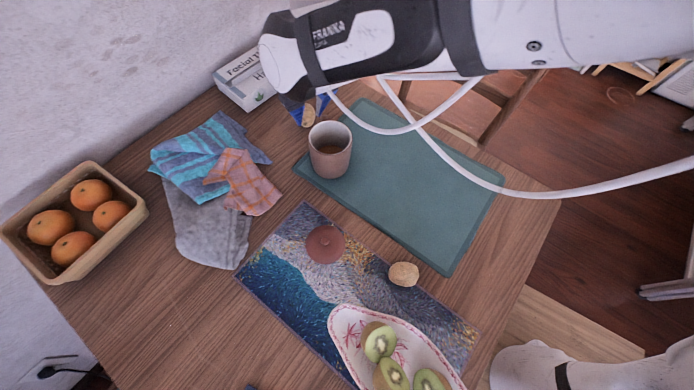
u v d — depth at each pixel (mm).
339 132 554
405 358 424
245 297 479
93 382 1007
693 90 1576
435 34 178
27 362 741
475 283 497
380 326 397
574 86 1724
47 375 789
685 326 1127
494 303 482
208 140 577
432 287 492
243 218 539
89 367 964
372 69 224
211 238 491
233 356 440
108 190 531
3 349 663
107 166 589
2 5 374
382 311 472
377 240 528
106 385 1003
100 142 573
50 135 498
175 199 530
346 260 509
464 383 430
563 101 1666
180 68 619
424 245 524
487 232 540
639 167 1466
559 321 597
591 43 148
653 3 120
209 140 578
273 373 431
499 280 500
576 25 144
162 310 467
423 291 488
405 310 473
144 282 487
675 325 1128
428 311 473
